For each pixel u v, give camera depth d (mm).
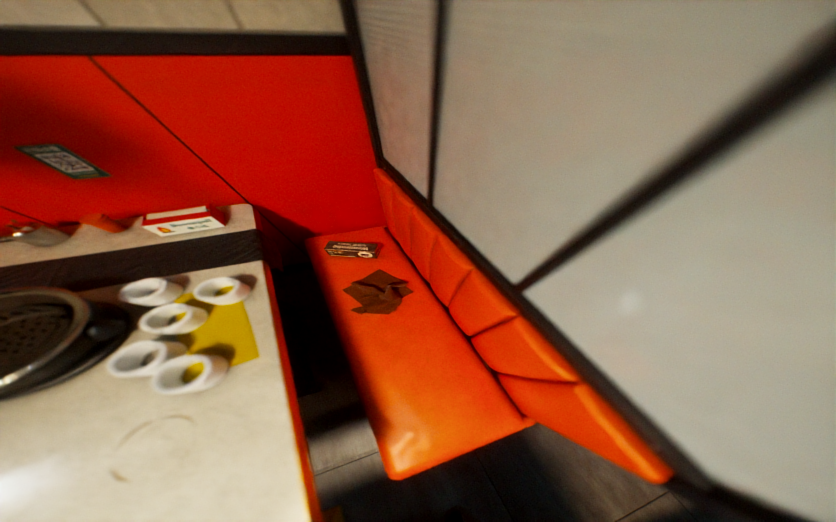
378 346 815
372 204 1151
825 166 124
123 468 395
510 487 886
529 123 265
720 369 217
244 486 386
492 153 343
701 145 152
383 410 691
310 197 1000
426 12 318
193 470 397
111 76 521
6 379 392
